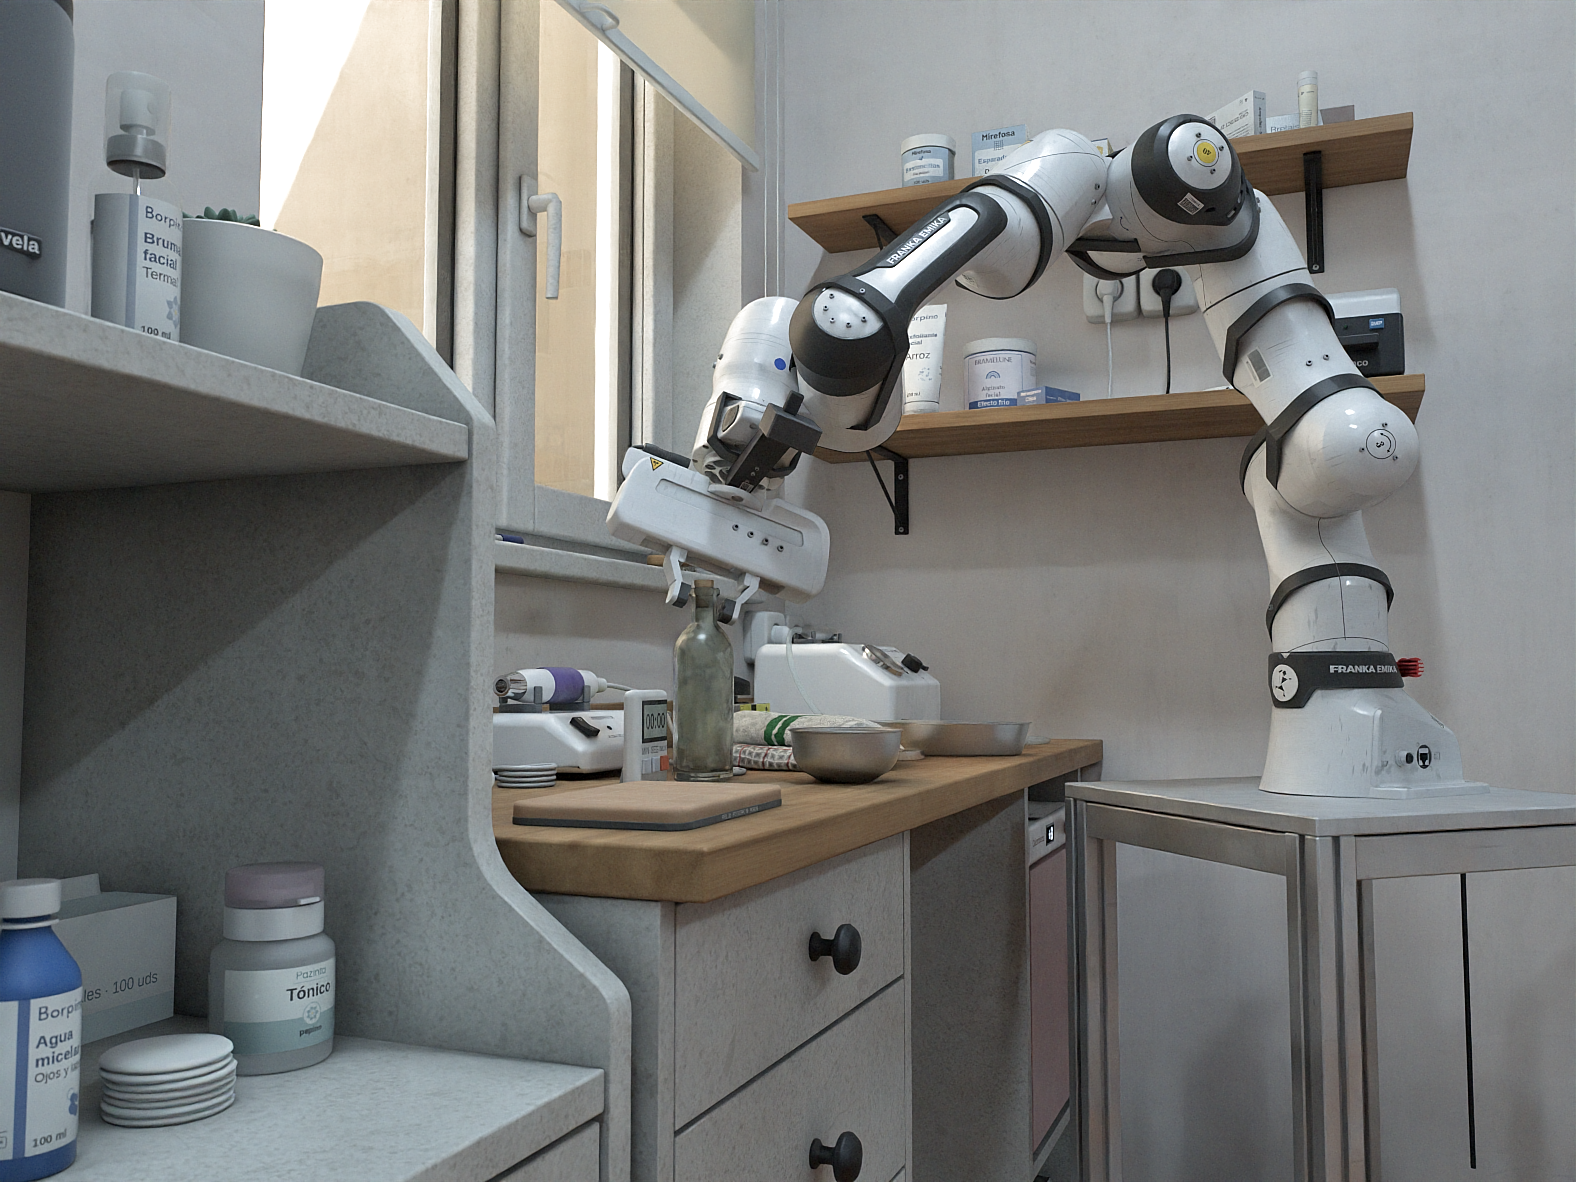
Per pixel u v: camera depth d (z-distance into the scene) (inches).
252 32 42.69
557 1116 24.93
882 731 43.42
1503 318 68.57
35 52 21.15
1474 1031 67.08
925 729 59.22
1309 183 71.00
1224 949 71.88
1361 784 49.79
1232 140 67.47
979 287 50.21
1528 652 67.20
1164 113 75.89
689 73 70.82
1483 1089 66.77
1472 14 70.03
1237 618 72.67
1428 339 69.87
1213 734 72.78
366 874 29.18
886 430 48.35
